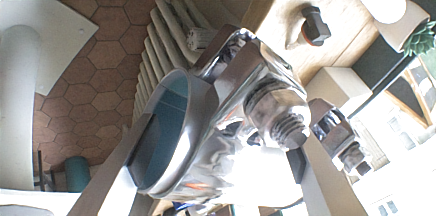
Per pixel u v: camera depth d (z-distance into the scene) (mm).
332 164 56
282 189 100
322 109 129
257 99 61
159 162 107
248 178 85
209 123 67
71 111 963
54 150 1118
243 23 207
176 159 65
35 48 536
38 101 797
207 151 68
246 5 505
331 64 346
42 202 287
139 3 721
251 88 61
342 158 112
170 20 499
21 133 369
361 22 273
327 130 130
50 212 324
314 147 64
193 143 68
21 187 305
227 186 78
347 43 309
